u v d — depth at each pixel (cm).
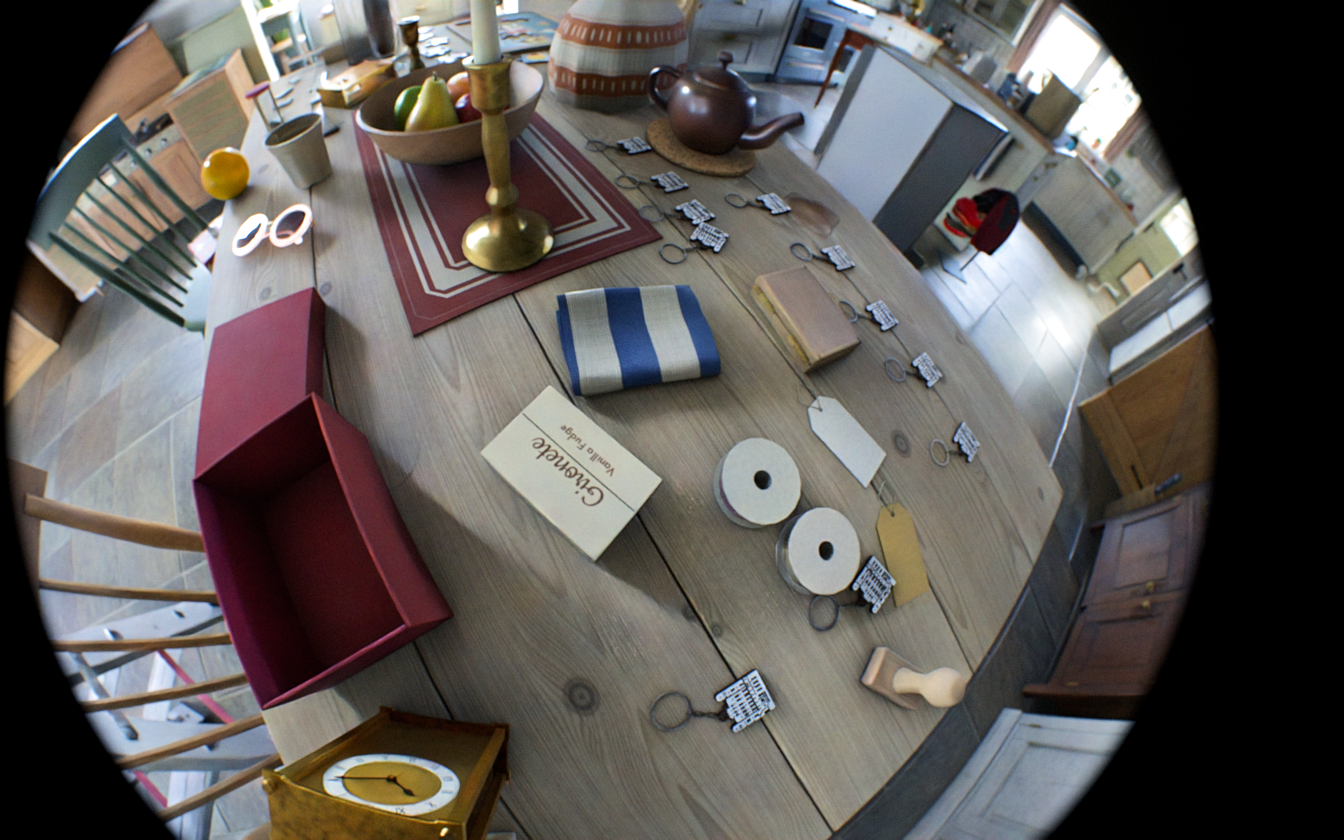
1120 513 105.3
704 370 33.0
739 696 23.4
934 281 165.6
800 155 198.7
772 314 37.2
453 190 42.2
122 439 88.4
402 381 31.6
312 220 36.9
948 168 102.8
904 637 26.0
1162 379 89.6
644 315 35.0
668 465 30.9
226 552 18.3
